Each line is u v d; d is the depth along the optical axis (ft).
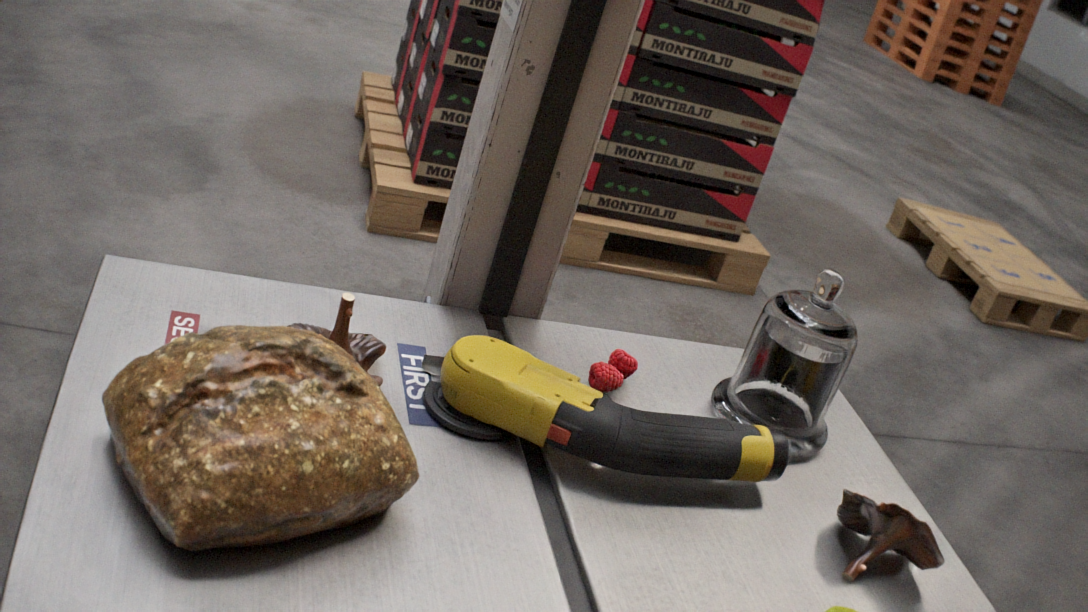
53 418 1.837
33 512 1.607
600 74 2.486
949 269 12.568
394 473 1.829
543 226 2.668
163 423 1.643
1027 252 13.336
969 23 30.603
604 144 9.216
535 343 2.680
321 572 1.732
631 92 9.035
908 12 29.373
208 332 1.850
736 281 10.105
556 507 2.131
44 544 1.554
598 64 2.472
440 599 1.764
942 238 12.597
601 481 2.226
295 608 1.636
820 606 2.039
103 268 2.362
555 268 2.744
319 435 1.708
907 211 13.396
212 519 1.595
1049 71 39.981
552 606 1.832
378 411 1.848
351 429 1.760
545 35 2.405
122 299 2.274
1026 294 11.643
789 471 2.480
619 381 2.524
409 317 2.607
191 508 1.579
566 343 2.728
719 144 9.465
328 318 2.485
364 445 1.774
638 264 9.900
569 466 2.241
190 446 1.601
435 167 8.972
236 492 1.604
